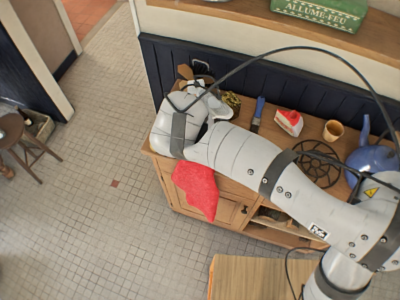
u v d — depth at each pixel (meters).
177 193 1.324
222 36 0.878
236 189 0.990
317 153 0.353
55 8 1.918
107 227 1.645
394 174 0.291
